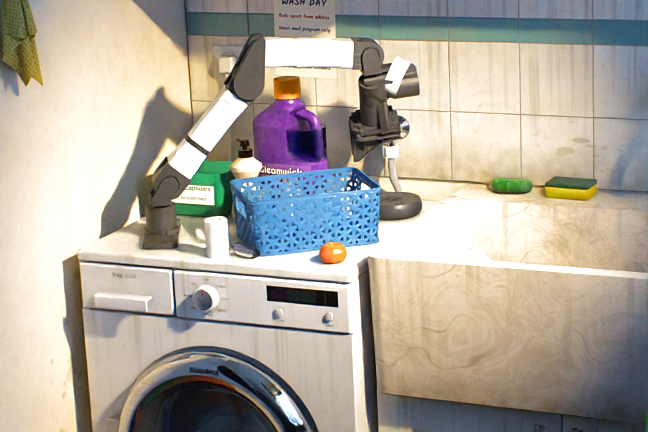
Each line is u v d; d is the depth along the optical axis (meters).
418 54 3.737
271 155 3.696
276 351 3.377
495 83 3.682
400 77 3.526
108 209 3.701
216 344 3.430
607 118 3.603
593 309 3.104
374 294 3.282
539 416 3.243
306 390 3.372
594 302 3.100
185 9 3.945
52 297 3.524
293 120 3.677
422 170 3.804
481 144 3.731
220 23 3.915
